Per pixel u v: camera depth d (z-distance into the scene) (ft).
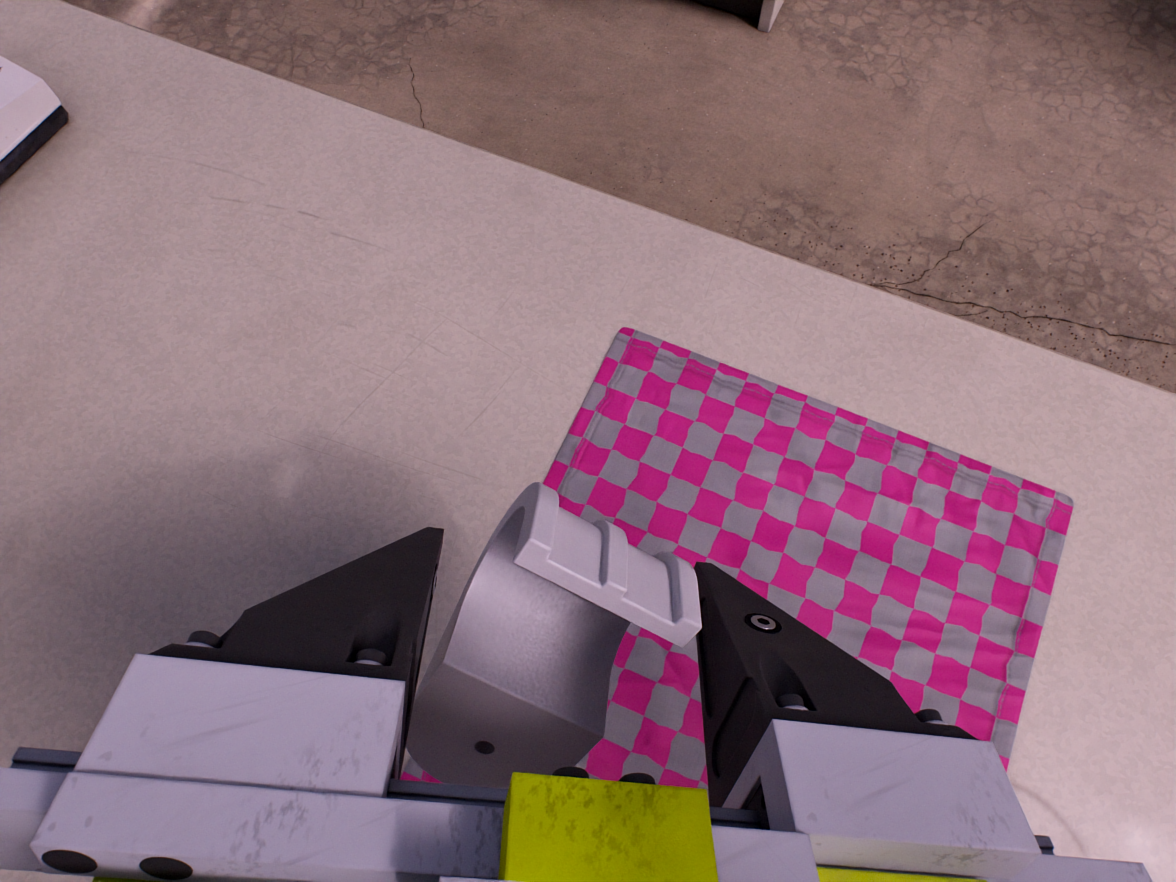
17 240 1.423
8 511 1.247
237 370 1.329
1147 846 1.068
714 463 1.260
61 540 1.230
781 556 1.208
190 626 1.182
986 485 1.243
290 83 1.542
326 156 1.481
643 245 1.406
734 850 0.391
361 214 1.435
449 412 1.298
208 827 0.352
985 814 0.437
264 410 1.303
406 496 1.249
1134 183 4.820
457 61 5.206
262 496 1.251
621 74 5.155
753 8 5.219
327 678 0.424
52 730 1.133
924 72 5.136
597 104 5.070
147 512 1.244
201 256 1.407
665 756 1.111
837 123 5.000
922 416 1.288
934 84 5.101
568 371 1.322
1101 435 1.273
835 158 4.905
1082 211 4.753
